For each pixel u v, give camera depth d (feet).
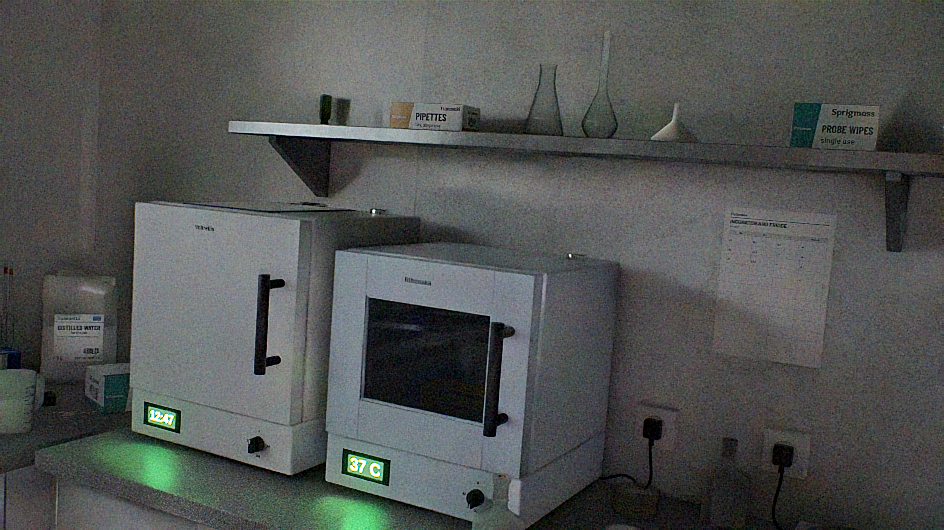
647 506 5.815
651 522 5.728
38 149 8.569
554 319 5.350
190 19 8.325
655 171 6.323
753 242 6.019
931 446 5.587
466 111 6.432
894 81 5.580
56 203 8.798
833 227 5.778
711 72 6.105
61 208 8.851
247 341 6.019
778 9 5.881
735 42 6.020
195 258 6.204
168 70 8.490
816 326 5.857
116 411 7.261
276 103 7.897
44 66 8.530
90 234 9.101
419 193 7.250
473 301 5.264
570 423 5.753
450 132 6.107
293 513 5.463
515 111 6.811
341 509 5.579
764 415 6.056
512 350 5.159
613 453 6.579
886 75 5.600
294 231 5.782
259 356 5.720
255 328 5.980
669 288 6.319
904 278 5.610
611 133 6.461
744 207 6.048
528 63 6.740
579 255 6.073
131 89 8.735
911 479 5.650
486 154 6.946
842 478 5.843
